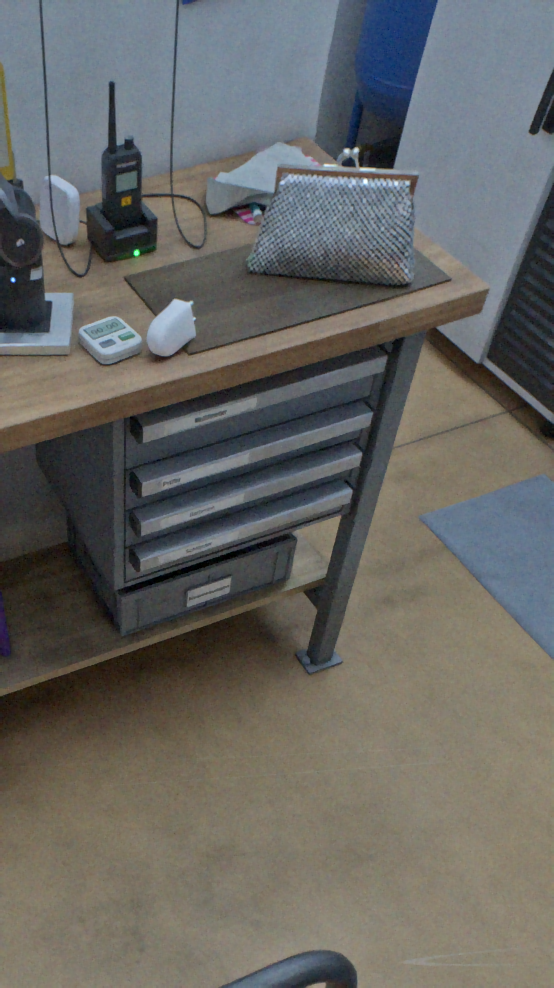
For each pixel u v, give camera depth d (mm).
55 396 1258
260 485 1561
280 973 731
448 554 2325
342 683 2097
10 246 1215
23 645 1888
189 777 1959
